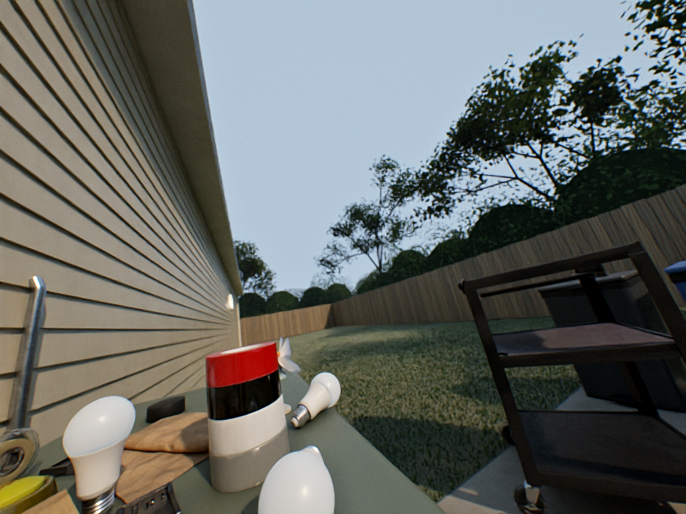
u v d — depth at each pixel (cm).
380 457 23.3
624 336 86.9
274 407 26.4
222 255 532.9
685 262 125.6
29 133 58.7
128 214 114.8
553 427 106.8
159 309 147.1
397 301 919.9
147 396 119.4
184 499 21.5
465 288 108.1
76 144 77.5
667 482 66.2
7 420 47.1
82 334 76.2
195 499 21.3
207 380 25.9
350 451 25.2
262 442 23.9
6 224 51.8
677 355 67.8
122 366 98.5
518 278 96.7
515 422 89.6
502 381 94.2
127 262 110.1
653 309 139.3
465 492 101.9
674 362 126.7
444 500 100.1
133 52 125.8
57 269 67.4
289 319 1501.3
